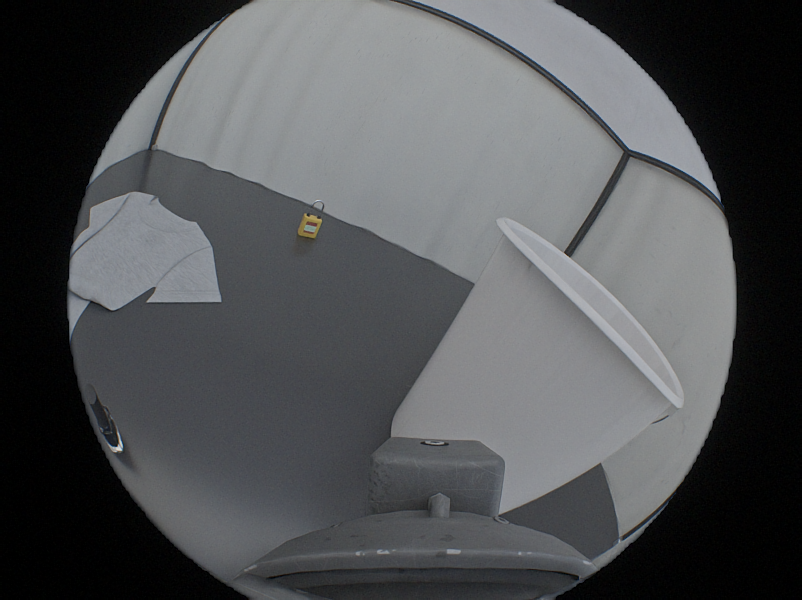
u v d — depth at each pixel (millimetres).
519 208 813
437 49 573
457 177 763
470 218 832
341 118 685
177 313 313
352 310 515
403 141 722
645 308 545
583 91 703
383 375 426
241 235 523
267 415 286
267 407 294
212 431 234
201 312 339
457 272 912
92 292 209
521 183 770
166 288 326
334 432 313
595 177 747
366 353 446
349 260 652
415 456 63
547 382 184
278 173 745
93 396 102
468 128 698
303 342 400
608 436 171
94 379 160
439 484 59
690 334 382
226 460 220
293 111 661
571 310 170
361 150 722
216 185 633
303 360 375
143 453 161
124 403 181
